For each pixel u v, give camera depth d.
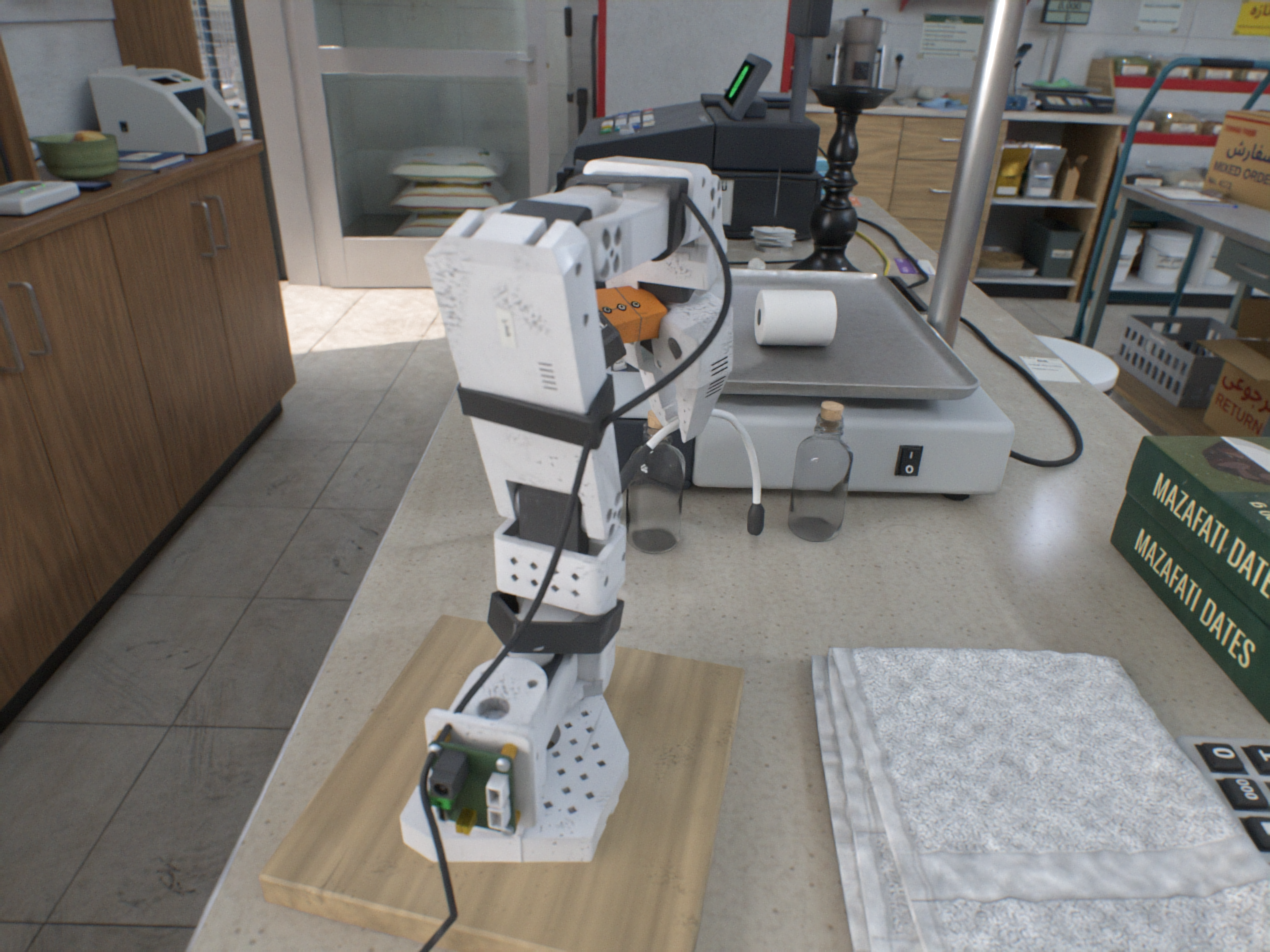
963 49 4.232
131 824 1.433
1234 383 2.447
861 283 0.902
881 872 0.371
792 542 0.621
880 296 0.867
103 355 1.796
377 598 0.547
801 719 0.466
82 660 1.779
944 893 0.359
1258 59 4.072
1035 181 4.065
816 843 0.396
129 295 1.884
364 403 2.952
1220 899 0.357
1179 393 2.667
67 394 1.683
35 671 1.611
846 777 0.417
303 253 4.056
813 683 0.482
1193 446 0.577
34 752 1.560
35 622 1.607
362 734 0.422
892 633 0.533
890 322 0.795
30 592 1.592
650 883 0.355
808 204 1.398
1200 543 0.531
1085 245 4.167
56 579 1.665
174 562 2.097
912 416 0.648
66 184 1.697
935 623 0.543
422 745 0.417
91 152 1.854
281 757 0.432
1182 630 0.545
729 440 0.646
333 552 2.157
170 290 2.053
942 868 0.370
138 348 1.927
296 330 3.570
